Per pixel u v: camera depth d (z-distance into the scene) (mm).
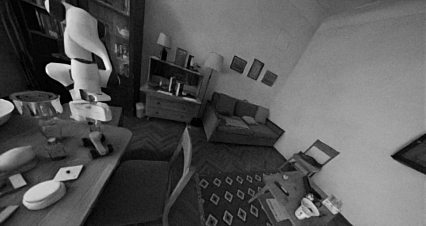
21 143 401
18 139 408
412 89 1275
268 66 2533
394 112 1364
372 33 1635
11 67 1261
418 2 1298
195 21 1719
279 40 2273
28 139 421
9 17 1141
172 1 1520
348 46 1870
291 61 2637
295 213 866
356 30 1804
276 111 3033
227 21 1840
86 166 422
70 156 430
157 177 752
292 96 2679
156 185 706
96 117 494
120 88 1609
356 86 1713
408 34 1352
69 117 728
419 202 1131
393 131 1349
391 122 1373
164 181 751
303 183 1279
